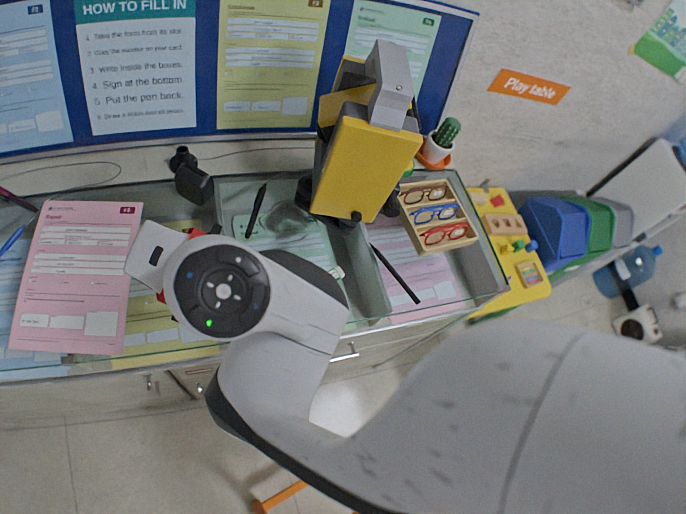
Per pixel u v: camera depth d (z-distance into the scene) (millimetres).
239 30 615
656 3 705
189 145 750
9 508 889
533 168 1466
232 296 260
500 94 1003
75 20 488
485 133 1171
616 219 1449
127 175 678
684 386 97
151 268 364
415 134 492
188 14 561
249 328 264
